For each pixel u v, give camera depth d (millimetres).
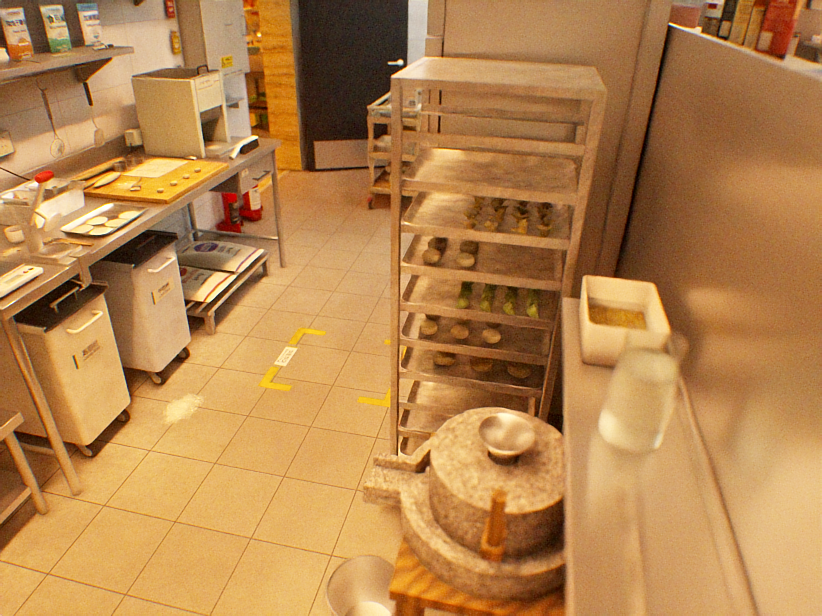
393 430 1907
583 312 1229
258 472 2262
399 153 1430
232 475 2244
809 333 644
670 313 1234
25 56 2322
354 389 2732
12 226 2076
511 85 1295
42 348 1967
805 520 599
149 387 2702
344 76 5285
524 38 1709
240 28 3848
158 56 3297
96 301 2149
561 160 1714
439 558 1171
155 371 2636
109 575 1847
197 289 3078
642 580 749
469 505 1145
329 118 5447
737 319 861
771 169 800
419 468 1398
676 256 1242
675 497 874
